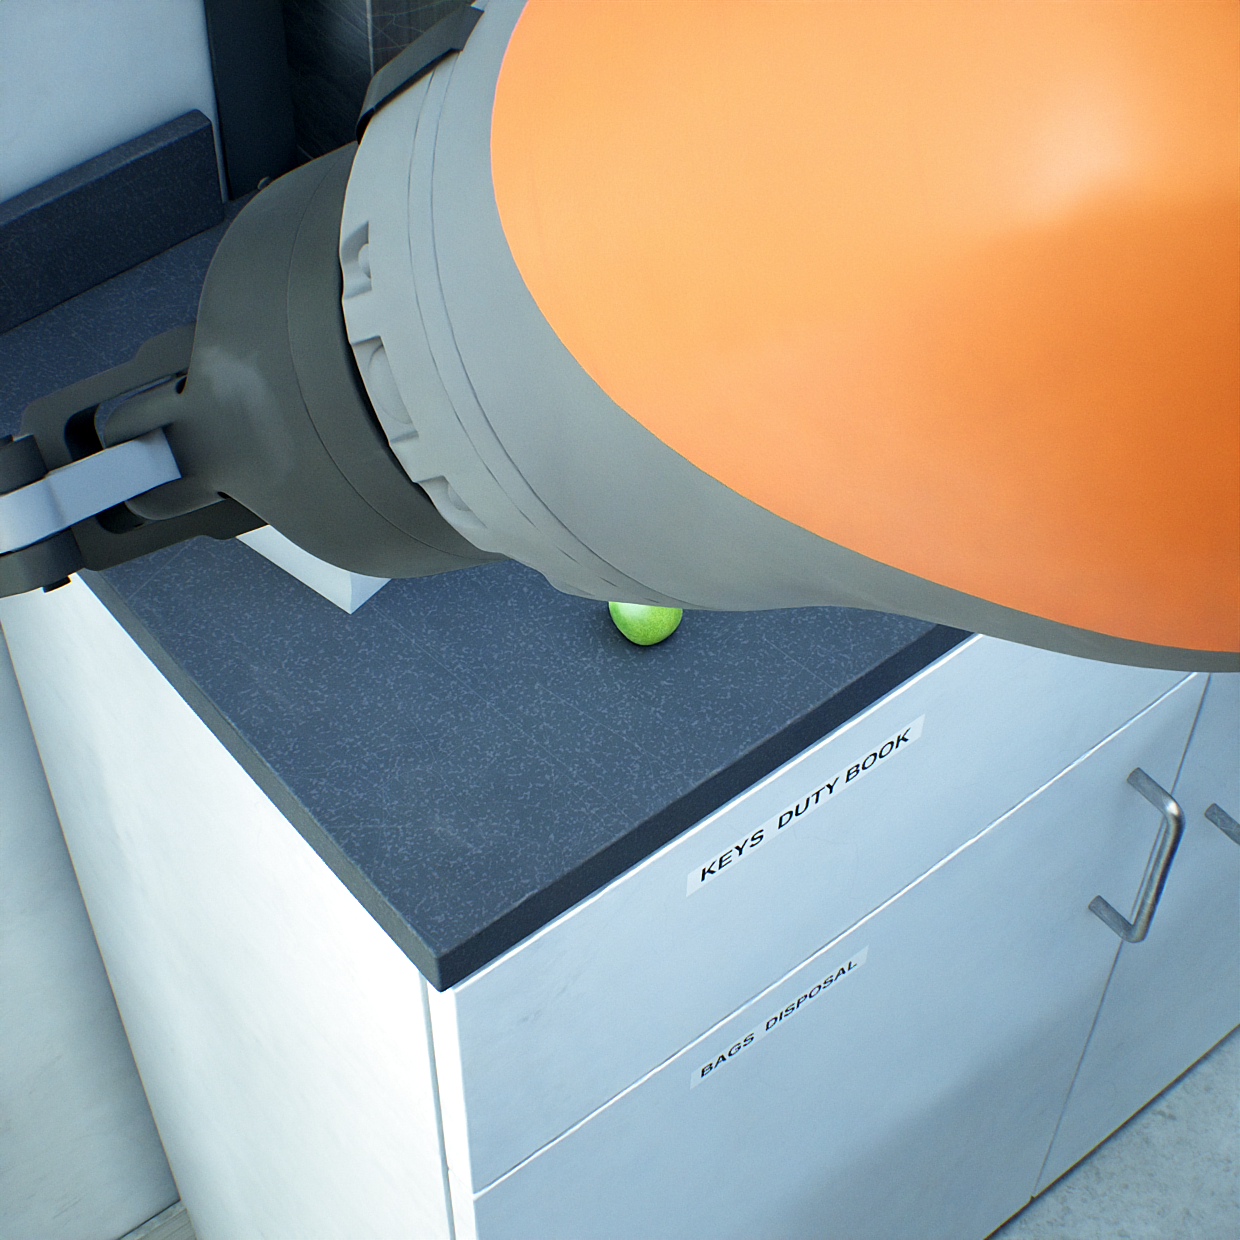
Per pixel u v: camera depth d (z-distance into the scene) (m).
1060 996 1.373
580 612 0.932
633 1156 1.075
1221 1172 1.777
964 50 0.219
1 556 0.389
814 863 0.998
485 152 0.299
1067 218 0.213
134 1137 1.576
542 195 0.286
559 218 0.283
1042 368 0.227
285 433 0.371
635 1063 1.006
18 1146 1.485
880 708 0.944
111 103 1.011
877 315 0.236
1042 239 0.216
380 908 0.852
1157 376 0.220
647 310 0.271
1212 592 0.250
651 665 0.915
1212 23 0.201
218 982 1.167
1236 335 0.212
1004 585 0.267
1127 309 0.215
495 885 0.849
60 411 0.426
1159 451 0.229
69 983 1.410
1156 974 1.492
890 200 0.229
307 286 0.360
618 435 0.293
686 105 0.255
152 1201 1.648
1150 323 0.215
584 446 0.301
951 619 0.292
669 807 0.874
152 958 1.278
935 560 0.269
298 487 0.378
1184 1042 1.668
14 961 1.358
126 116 1.022
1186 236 0.206
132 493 0.397
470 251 0.303
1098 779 1.175
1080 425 0.231
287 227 0.370
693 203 0.257
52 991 1.403
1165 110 0.204
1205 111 0.202
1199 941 1.514
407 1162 1.037
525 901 0.846
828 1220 1.348
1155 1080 1.682
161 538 0.428
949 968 1.203
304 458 0.372
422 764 0.883
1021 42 0.213
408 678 0.909
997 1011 1.307
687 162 0.256
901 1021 1.205
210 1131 1.413
